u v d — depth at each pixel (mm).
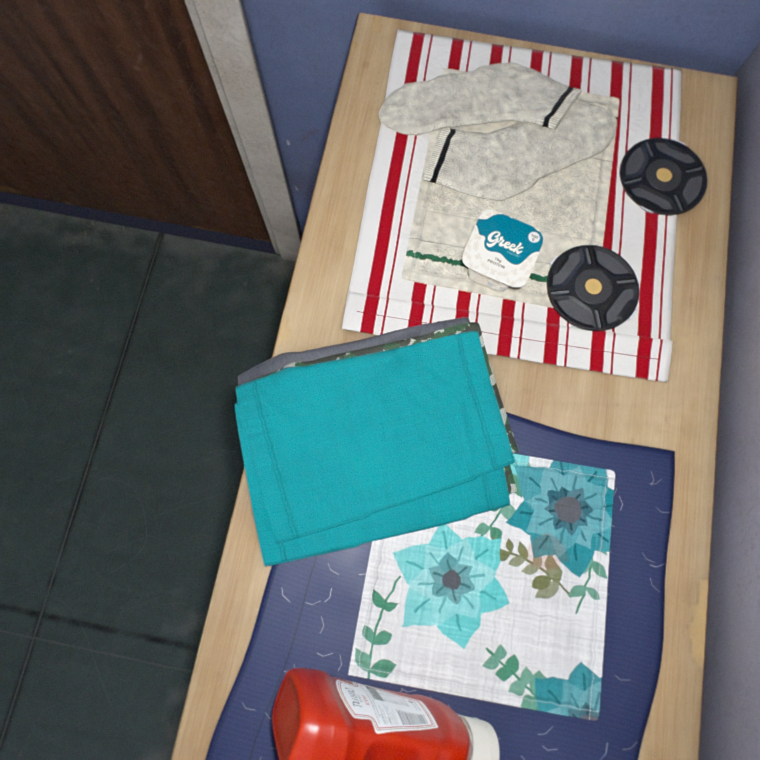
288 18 751
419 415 543
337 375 547
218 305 1429
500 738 492
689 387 568
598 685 502
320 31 761
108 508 1311
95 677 1228
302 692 414
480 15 691
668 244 602
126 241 1467
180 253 1461
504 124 631
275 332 1414
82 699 1217
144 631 1250
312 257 596
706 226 610
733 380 577
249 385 554
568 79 650
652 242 603
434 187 611
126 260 1455
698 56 687
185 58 894
